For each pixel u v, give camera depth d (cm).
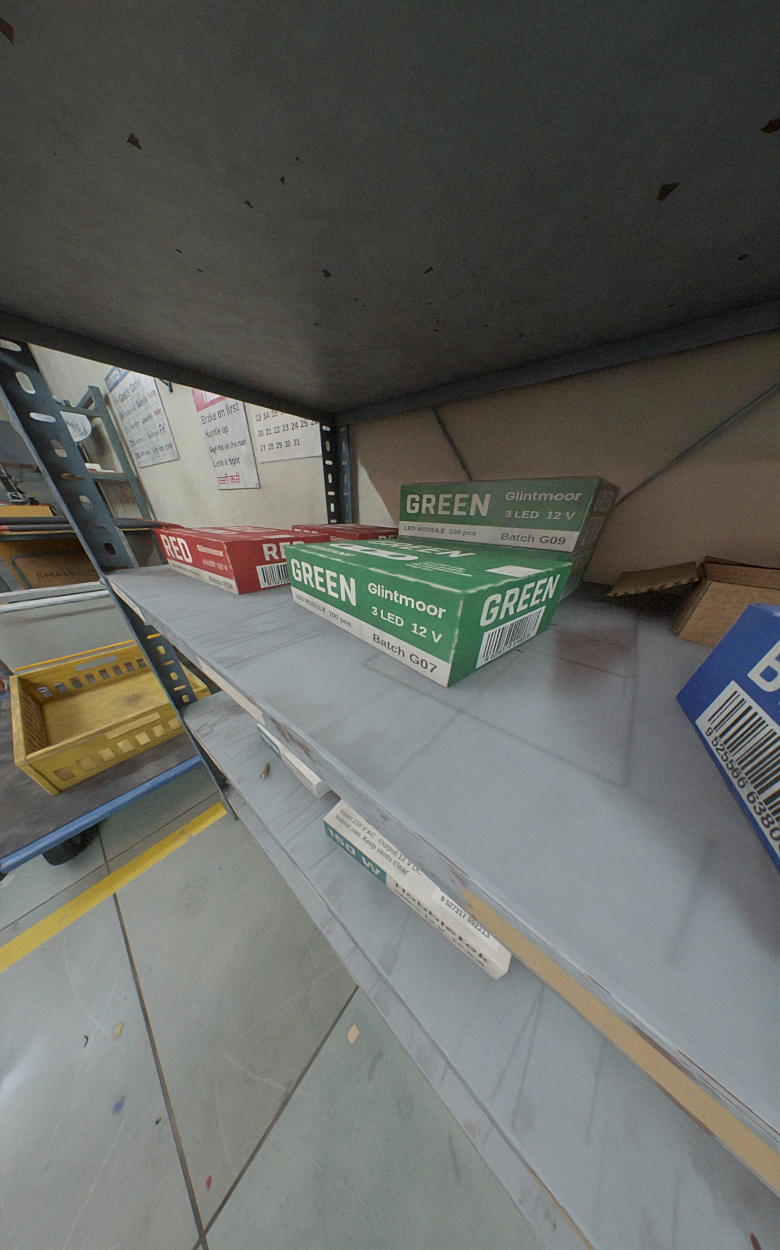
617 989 5.9
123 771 67.7
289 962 50.0
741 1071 5.0
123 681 100.8
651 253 19.6
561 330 28.1
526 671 17.3
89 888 59.0
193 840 67.8
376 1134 36.5
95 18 10.6
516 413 38.9
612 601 31.4
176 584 33.9
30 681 84.9
